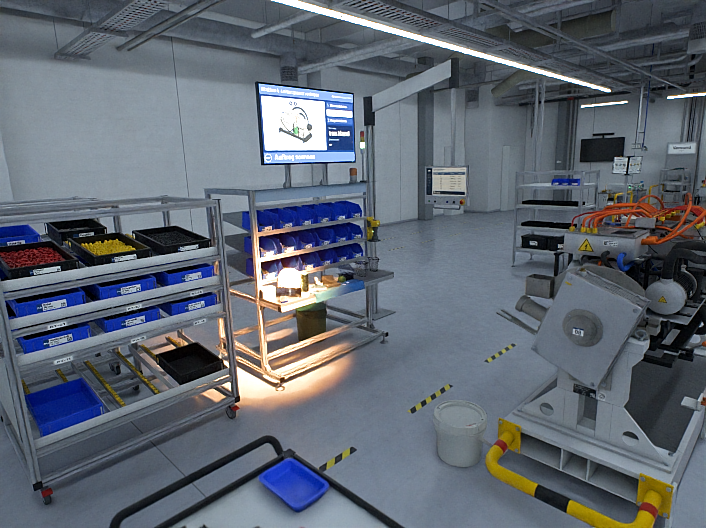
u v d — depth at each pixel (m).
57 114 6.799
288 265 3.867
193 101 8.240
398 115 12.283
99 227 3.268
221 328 4.077
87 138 7.119
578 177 14.838
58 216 2.238
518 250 7.227
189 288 2.814
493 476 2.327
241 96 8.906
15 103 6.429
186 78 8.097
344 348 4.036
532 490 2.171
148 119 7.728
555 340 2.231
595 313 2.076
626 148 13.740
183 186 8.310
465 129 14.644
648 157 13.385
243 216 3.600
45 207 2.866
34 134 6.630
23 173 6.597
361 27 8.736
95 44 6.149
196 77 8.223
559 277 2.320
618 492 2.199
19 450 2.593
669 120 12.878
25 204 3.304
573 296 2.133
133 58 7.441
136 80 7.516
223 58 8.542
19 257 2.431
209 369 2.995
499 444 2.455
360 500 1.169
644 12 9.120
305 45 8.682
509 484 2.257
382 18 8.356
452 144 4.656
